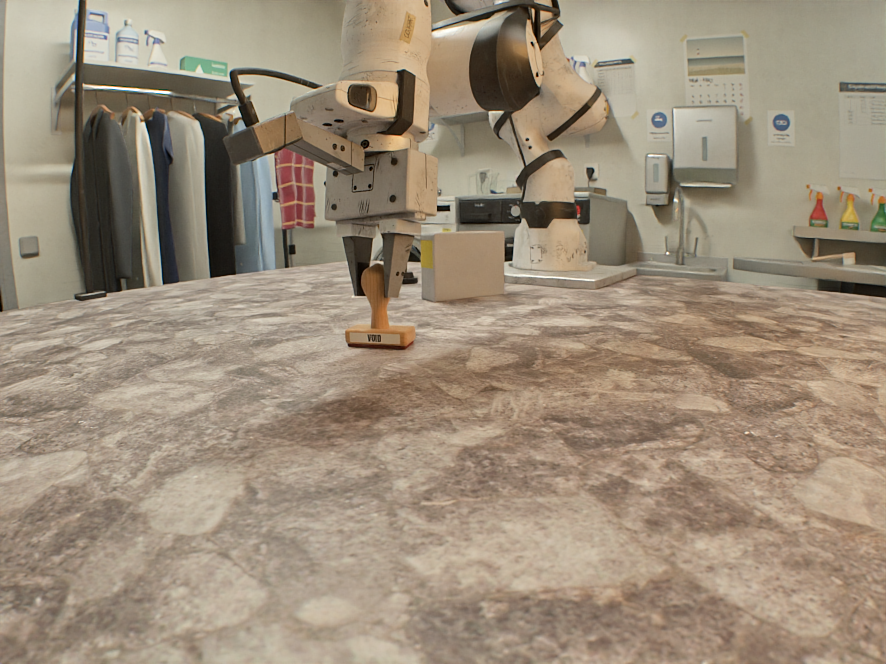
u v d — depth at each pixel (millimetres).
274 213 2534
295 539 168
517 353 424
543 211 945
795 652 102
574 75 859
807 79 1643
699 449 231
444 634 125
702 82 1914
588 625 125
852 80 1532
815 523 157
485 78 435
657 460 223
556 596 139
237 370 381
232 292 875
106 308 738
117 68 1457
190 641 115
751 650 106
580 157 2345
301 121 341
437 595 141
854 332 480
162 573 142
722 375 347
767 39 1696
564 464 225
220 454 234
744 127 1857
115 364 397
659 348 431
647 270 1890
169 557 151
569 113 881
